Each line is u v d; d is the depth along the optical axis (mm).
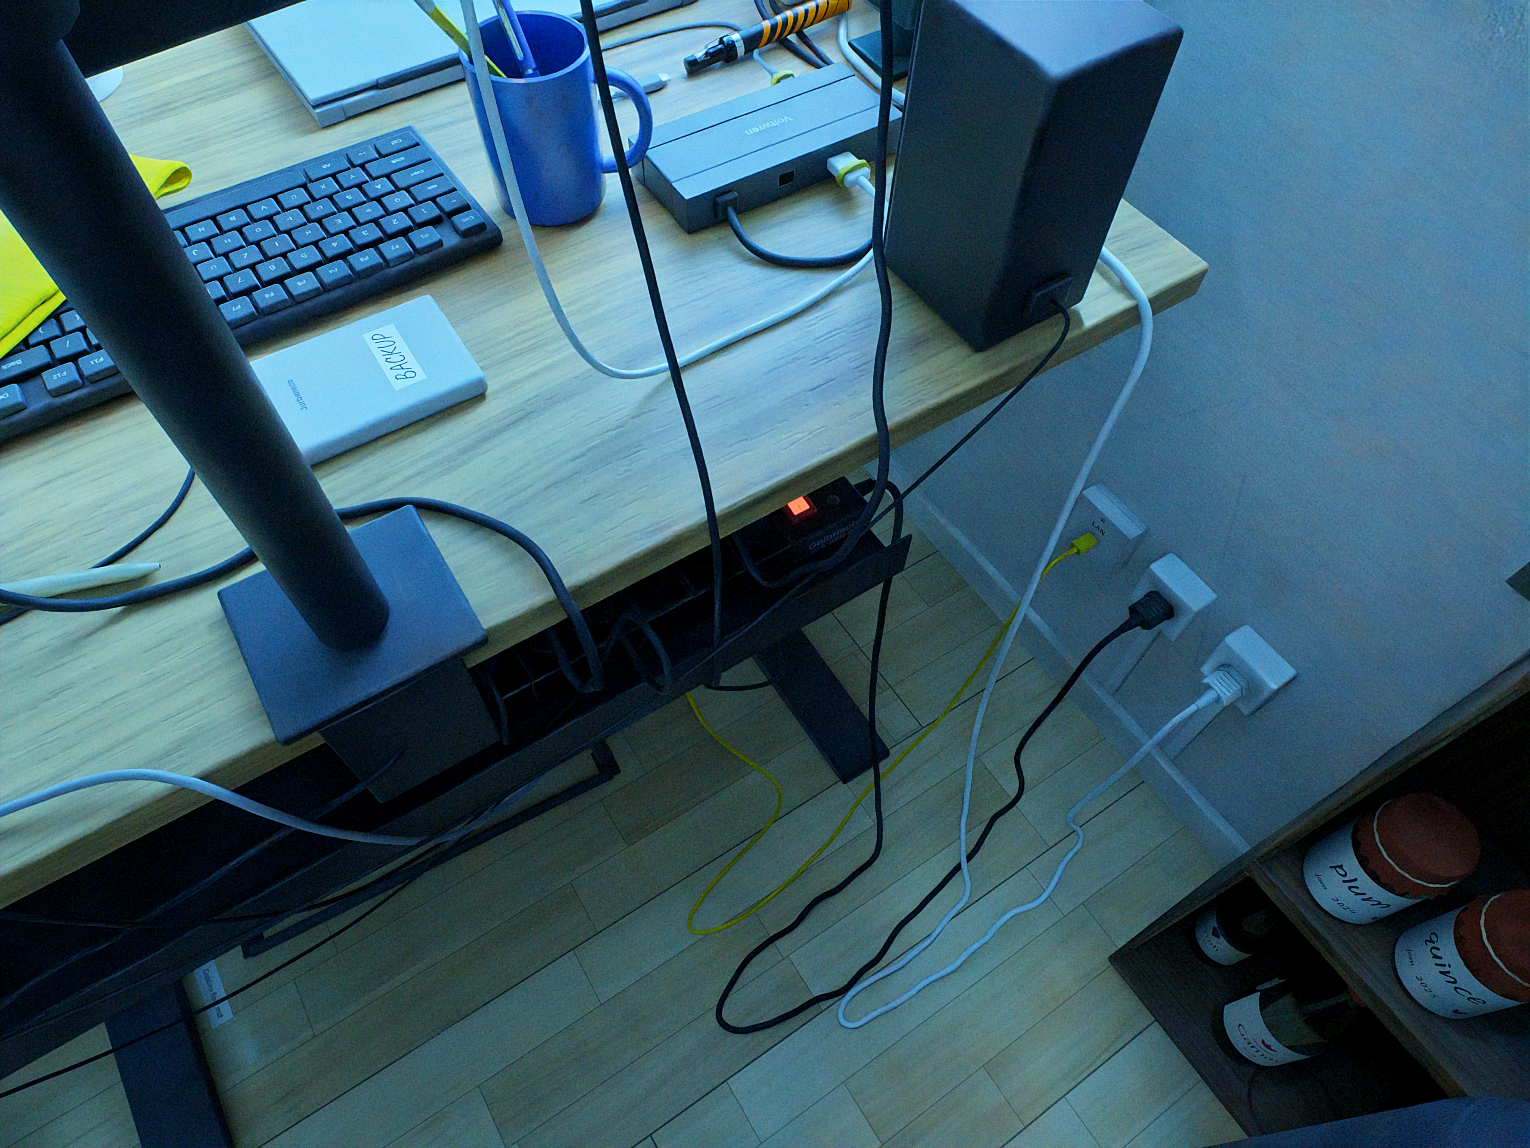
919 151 532
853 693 1273
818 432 541
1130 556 1051
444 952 1091
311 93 671
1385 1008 732
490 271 607
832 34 761
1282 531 867
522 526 503
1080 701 1256
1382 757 811
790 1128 1005
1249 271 776
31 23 219
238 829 604
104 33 359
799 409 550
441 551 494
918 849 1164
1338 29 638
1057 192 495
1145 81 468
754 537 669
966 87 480
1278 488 849
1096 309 599
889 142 668
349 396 530
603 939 1101
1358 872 707
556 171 594
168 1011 1016
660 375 562
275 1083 1018
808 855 1157
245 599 466
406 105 699
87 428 532
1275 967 1088
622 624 585
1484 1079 704
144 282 279
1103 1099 1025
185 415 318
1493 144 593
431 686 463
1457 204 625
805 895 1132
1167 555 996
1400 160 643
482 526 502
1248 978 1081
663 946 1099
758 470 526
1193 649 1042
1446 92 602
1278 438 826
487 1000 1065
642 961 1090
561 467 524
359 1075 1023
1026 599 881
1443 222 638
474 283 601
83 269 268
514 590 482
